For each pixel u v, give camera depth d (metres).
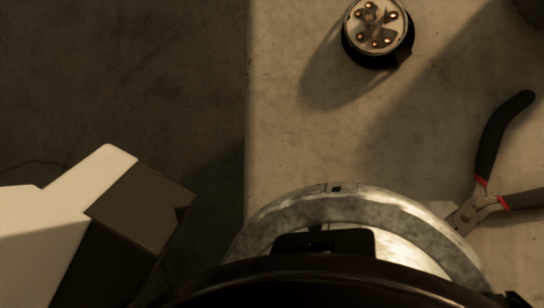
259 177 0.349
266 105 0.356
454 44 0.323
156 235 0.051
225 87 1.297
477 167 0.297
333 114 0.340
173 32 1.371
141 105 1.365
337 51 0.346
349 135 0.334
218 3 1.343
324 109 0.342
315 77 0.348
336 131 0.337
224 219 1.241
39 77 1.484
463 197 0.308
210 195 1.262
